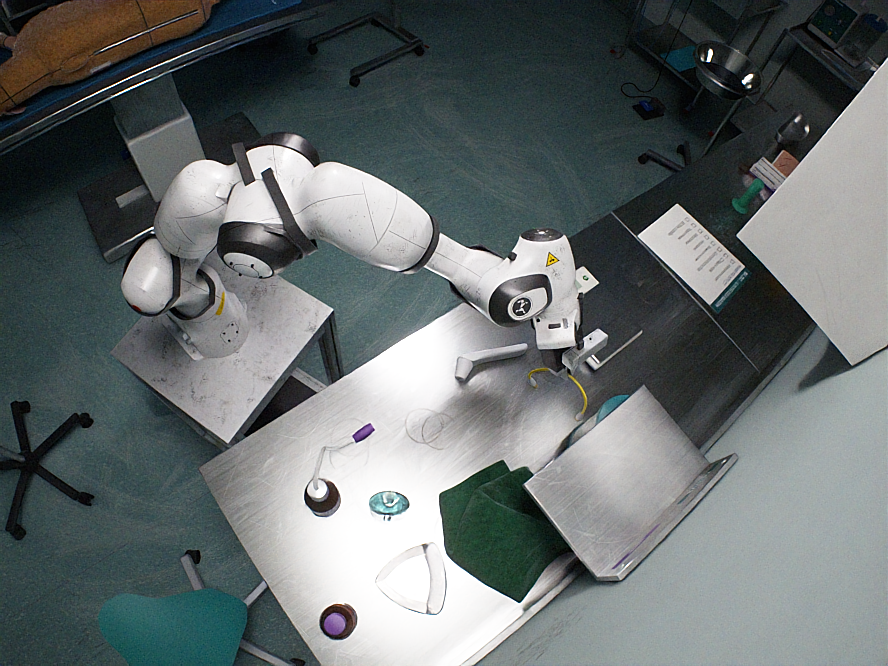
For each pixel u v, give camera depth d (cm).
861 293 63.2
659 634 46.8
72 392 188.6
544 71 305.3
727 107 317.5
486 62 302.3
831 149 57.2
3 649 143.8
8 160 235.0
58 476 173.9
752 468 71.3
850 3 203.4
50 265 211.3
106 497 173.7
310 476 101.1
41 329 197.9
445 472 104.6
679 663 38.7
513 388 114.2
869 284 61.5
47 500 169.4
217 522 176.1
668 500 84.3
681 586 53.7
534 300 82.2
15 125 135.3
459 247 88.0
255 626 162.6
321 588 92.3
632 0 337.3
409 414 109.0
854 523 35.9
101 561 163.7
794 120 174.6
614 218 139.1
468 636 91.3
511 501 100.2
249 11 166.1
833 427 57.9
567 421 112.2
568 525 80.9
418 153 261.7
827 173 59.4
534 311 83.1
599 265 131.5
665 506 83.8
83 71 138.6
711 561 53.6
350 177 65.0
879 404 51.0
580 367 118.3
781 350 126.2
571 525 80.9
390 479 102.8
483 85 291.8
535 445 109.1
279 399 173.1
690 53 305.8
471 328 119.4
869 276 60.9
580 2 351.9
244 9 166.5
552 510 81.7
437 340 117.1
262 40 292.0
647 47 301.2
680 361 122.0
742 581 43.6
